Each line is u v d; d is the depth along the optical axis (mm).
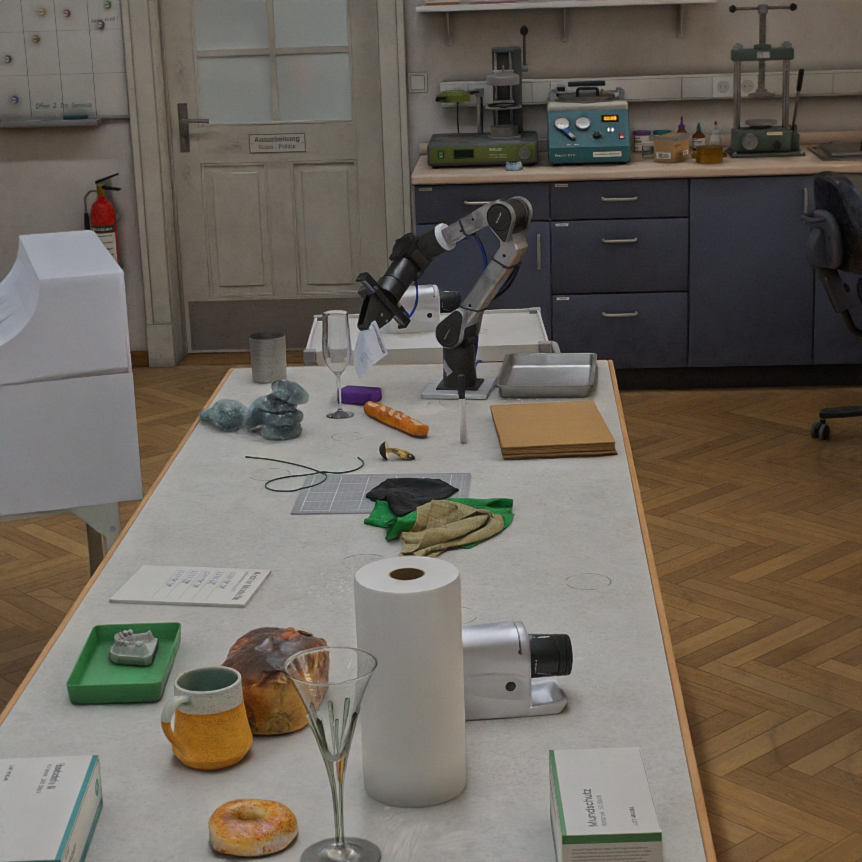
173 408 7095
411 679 1951
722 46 7319
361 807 2001
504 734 2170
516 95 7203
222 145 7740
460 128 7463
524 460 3281
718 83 7295
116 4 7375
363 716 2003
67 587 5166
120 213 7633
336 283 7892
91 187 7608
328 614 2572
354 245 7848
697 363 7029
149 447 6561
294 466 3294
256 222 7831
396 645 1942
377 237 7819
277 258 7867
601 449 3288
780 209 6844
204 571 2747
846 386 7071
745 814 3719
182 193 7806
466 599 2611
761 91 7027
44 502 3994
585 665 2364
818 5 7256
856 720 4135
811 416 6664
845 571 5077
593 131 6950
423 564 2009
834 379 7083
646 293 6963
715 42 7316
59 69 7461
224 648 2462
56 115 7515
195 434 3529
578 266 6946
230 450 3411
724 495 5785
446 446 3387
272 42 7612
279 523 2978
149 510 3069
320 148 7723
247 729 2123
